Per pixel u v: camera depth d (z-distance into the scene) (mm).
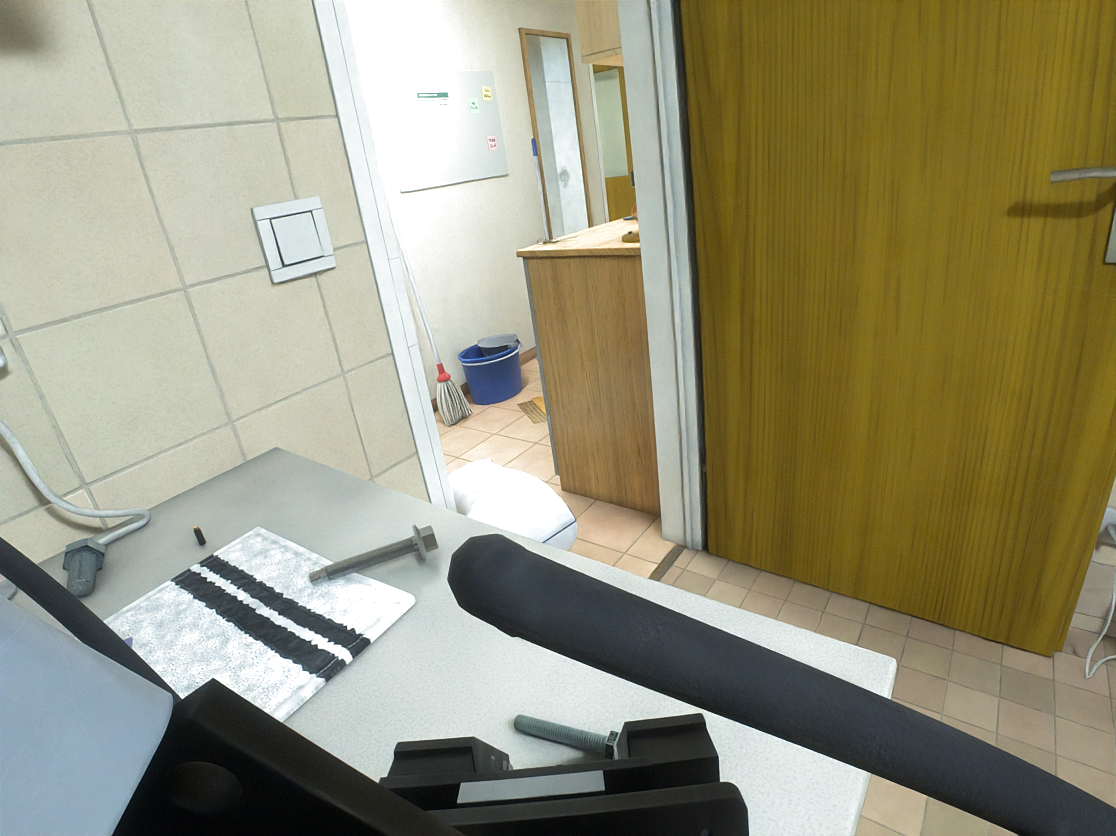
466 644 347
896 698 1215
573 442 2093
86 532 525
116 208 511
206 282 586
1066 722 1093
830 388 1331
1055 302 996
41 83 453
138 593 434
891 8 982
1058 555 1143
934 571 1329
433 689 318
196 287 579
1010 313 1048
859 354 1259
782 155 1201
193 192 562
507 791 153
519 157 3400
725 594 1597
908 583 1382
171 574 453
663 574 1710
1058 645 1229
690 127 1301
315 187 666
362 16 2472
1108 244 915
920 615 1392
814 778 242
